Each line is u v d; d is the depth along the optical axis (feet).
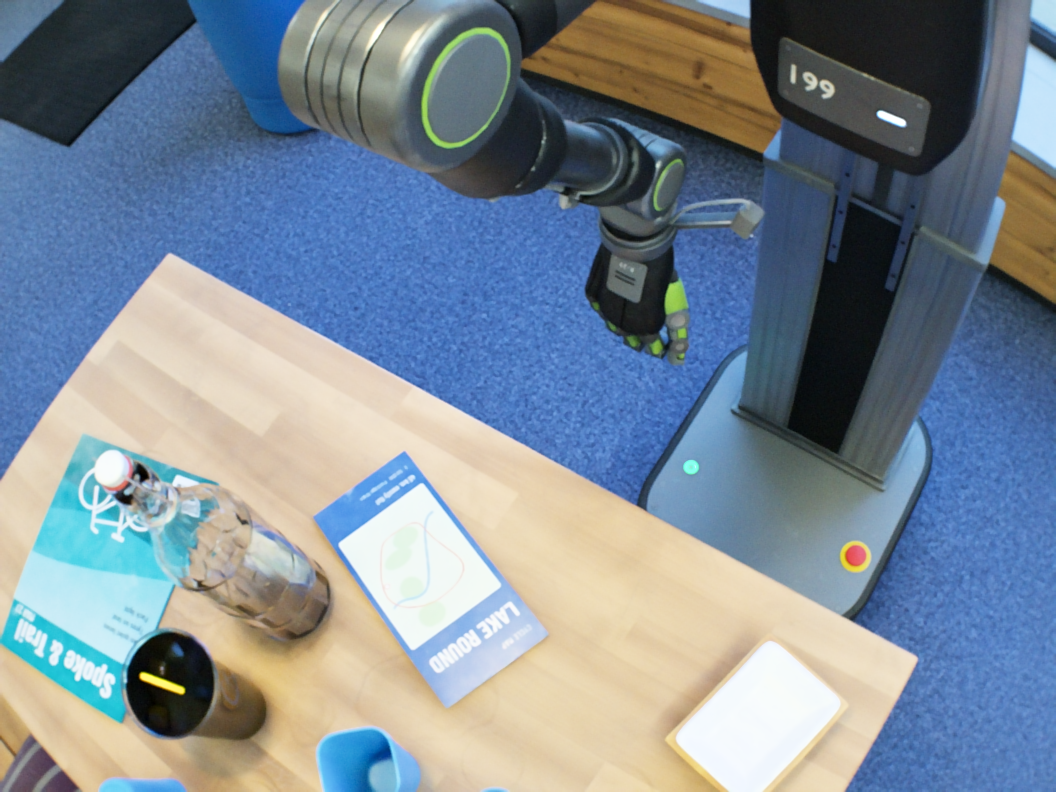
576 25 5.834
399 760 2.170
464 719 2.463
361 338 6.043
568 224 6.181
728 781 2.119
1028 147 4.082
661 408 5.460
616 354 5.672
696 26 5.177
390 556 2.696
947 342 2.963
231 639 2.677
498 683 2.495
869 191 2.627
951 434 5.051
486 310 5.974
